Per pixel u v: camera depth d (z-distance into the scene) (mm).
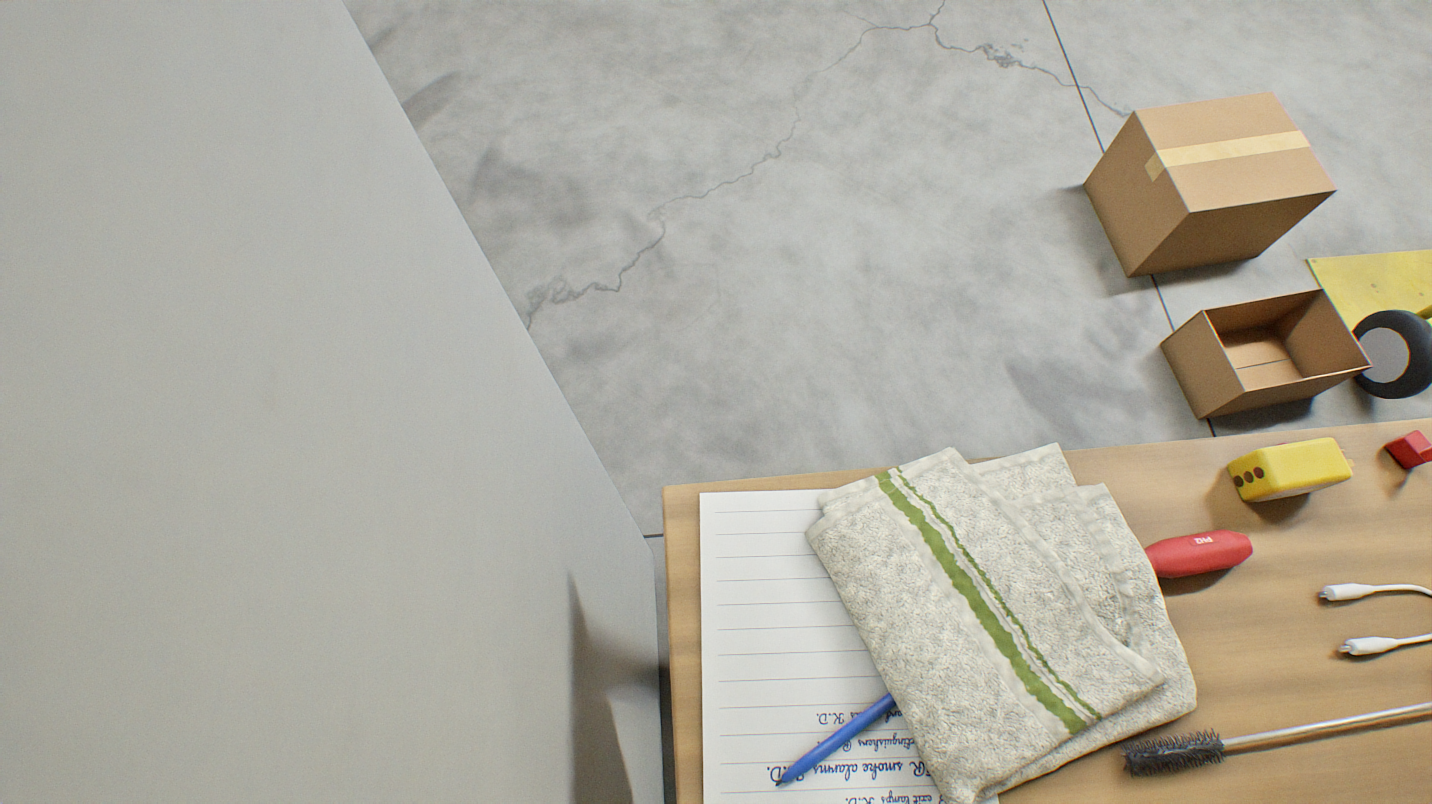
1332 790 486
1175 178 1518
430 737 312
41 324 143
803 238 1764
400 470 305
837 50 2036
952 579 511
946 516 532
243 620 197
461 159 1867
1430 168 1865
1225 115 1593
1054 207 1806
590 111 1937
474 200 1811
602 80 1985
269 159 226
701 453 1531
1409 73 2009
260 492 209
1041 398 1587
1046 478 570
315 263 249
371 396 284
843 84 1981
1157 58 2028
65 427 146
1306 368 1590
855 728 491
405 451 311
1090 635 497
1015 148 1887
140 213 171
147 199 174
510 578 451
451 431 369
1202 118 1589
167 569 171
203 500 185
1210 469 582
